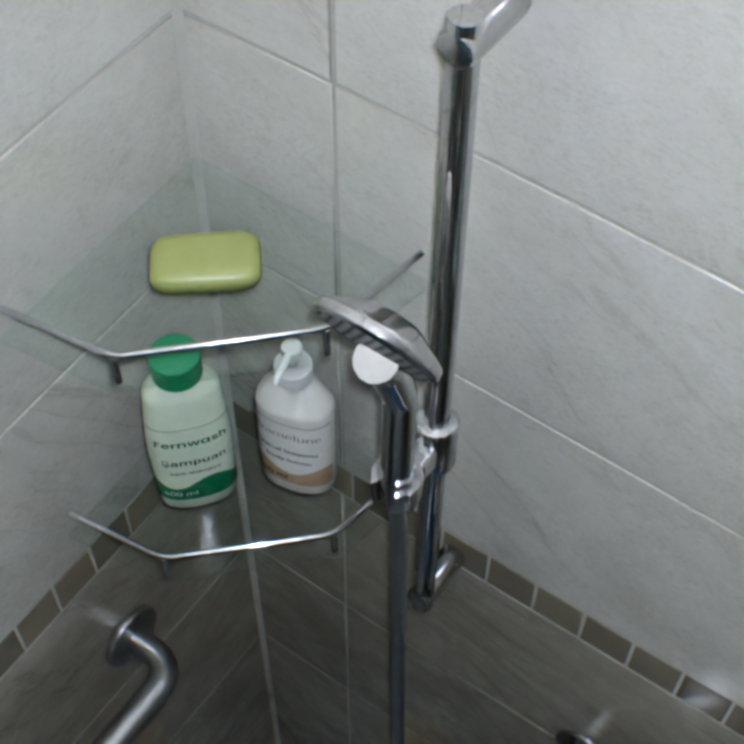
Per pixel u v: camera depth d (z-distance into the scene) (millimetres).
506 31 791
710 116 785
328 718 1986
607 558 1200
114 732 1436
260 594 1791
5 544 1199
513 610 1381
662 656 1262
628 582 1207
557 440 1119
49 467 1200
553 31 813
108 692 1551
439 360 1012
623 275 930
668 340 948
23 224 998
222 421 1207
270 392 1204
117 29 975
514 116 886
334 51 950
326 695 1918
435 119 935
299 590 1697
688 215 852
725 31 735
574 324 1000
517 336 1053
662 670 1281
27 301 1050
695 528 1086
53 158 989
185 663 1709
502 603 1385
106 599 1428
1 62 889
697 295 898
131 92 1029
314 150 1044
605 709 1413
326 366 1265
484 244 999
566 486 1159
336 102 988
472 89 799
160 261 1051
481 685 1563
